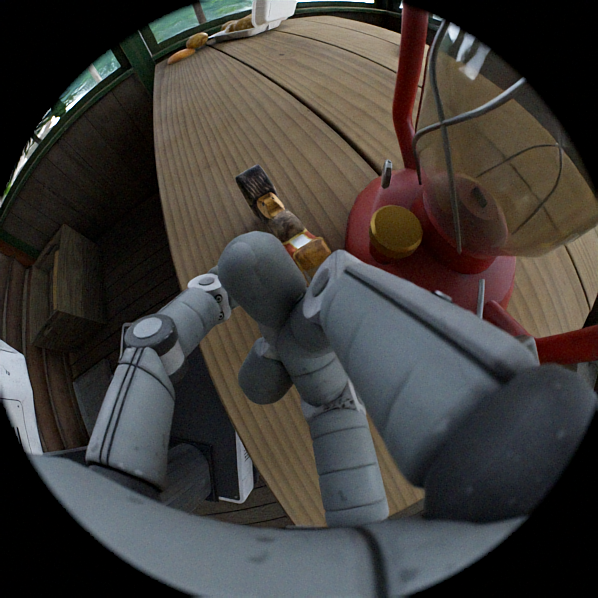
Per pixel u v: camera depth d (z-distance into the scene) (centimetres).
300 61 27.1
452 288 10.7
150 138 85.3
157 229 111.0
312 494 13.1
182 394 63.8
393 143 19.6
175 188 20.9
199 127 23.5
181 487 40.3
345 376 7.5
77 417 85.9
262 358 8.0
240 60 30.7
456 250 9.7
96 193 90.6
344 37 31.7
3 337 48.0
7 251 56.8
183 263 18.4
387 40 31.0
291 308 6.7
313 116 21.6
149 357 5.5
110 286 106.9
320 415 7.1
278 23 37.8
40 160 46.2
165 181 21.4
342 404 7.1
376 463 6.0
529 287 14.8
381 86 23.0
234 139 21.8
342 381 7.3
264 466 14.0
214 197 19.8
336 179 18.9
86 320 86.0
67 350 93.7
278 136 21.1
